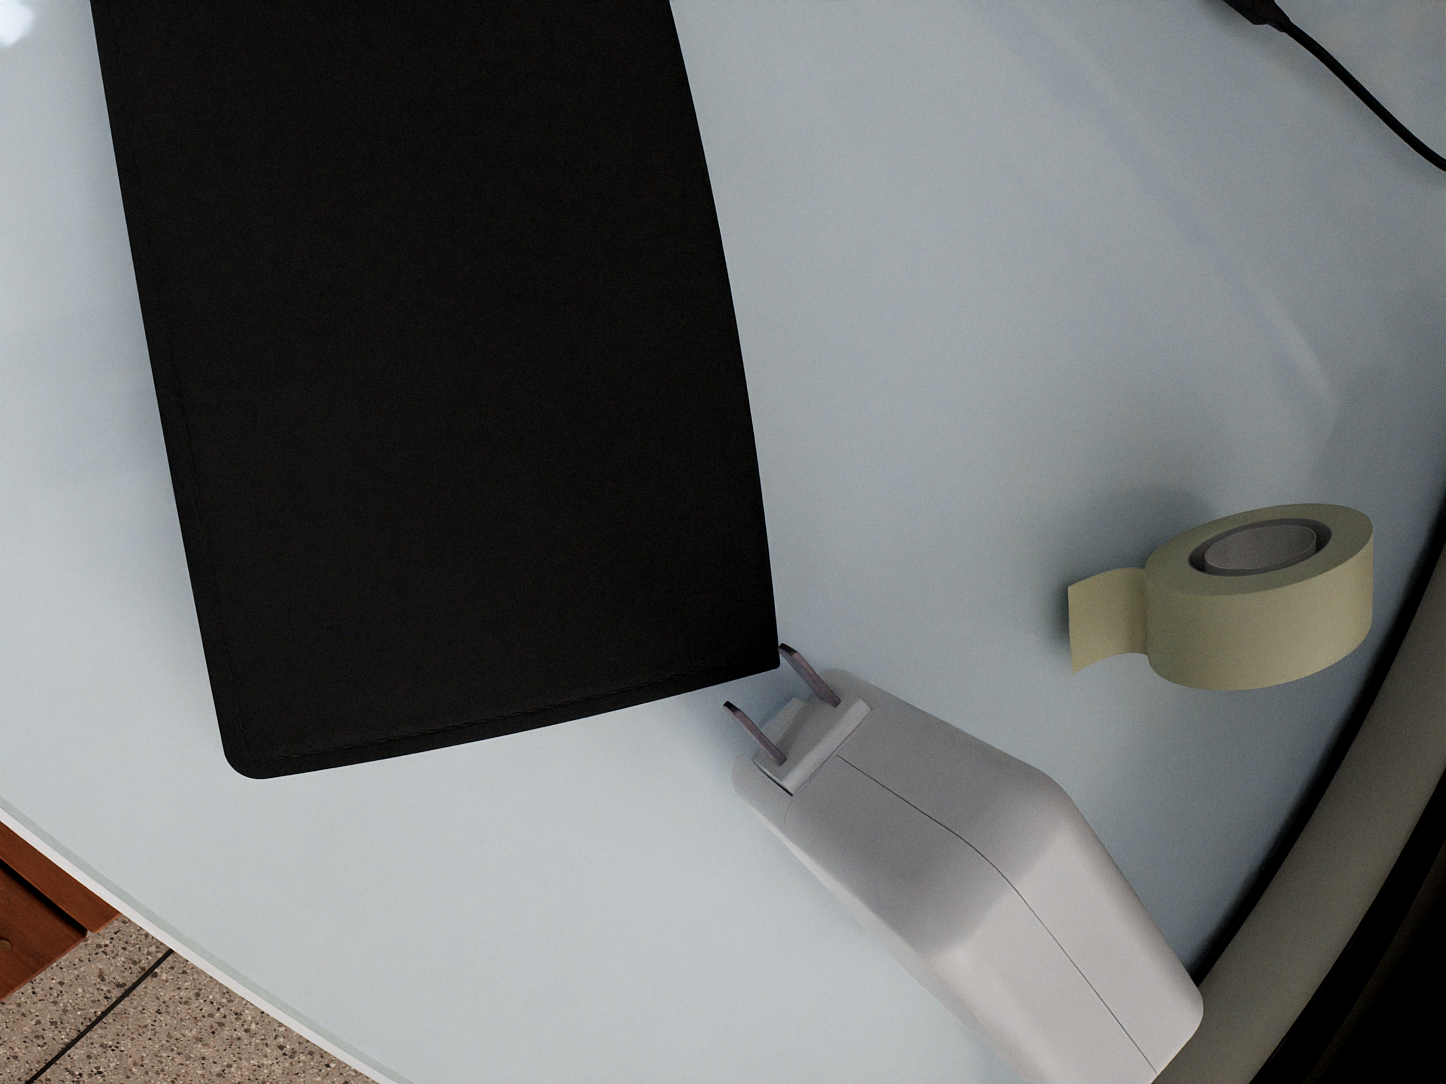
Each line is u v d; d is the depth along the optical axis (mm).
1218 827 202
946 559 207
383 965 203
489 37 198
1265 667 152
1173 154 211
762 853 204
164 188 199
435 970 203
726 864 204
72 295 210
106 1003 933
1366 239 209
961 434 208
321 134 199
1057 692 205
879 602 206
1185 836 202
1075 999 118
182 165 199
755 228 210
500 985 203
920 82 212
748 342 209
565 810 205
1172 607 174
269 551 196
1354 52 212
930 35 212
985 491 207
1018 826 122
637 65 197
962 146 211
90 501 208
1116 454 207
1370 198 210
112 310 210
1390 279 209
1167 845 202
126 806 205
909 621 206
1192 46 212
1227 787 203
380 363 197
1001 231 210
